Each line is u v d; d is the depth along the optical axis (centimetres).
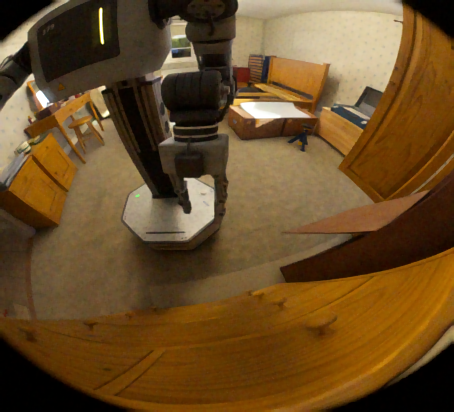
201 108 19.6
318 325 9.1
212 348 11.8
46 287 55.3
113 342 11.9
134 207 80.3
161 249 79.4
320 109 226.3
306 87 195.1
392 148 57.8
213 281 78.7
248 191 122.8
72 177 126.0
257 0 82.3
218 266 85.0
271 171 138.6
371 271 27.1
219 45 21.7
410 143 47.3
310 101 202.3
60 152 107.0
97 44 11.4
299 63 176.1
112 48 13.5
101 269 76.0
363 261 29.9
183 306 61.4
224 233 99.5
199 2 8.7
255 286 77.1
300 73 188.8
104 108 205.9
